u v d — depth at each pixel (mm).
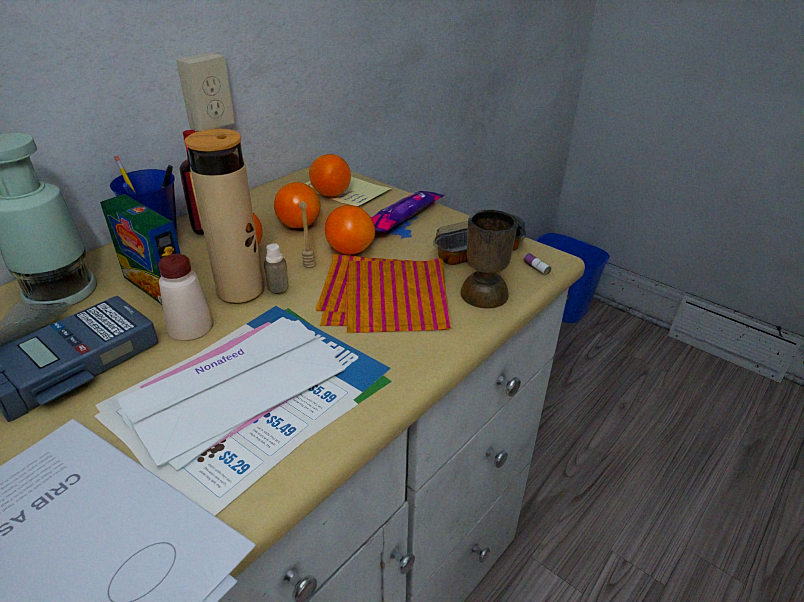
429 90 1496
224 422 656
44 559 519
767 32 1712
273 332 767
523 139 1977
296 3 1097
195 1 952
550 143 2144
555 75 1970
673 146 2025
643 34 1932
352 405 696
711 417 1934
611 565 1510
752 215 1956
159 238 785
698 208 2062
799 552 1546
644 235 2238
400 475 782
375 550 817
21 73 809
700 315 2181
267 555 608
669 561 1521
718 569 1505
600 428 1889
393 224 1018
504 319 838
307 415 681
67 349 714
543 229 2410
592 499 1671
